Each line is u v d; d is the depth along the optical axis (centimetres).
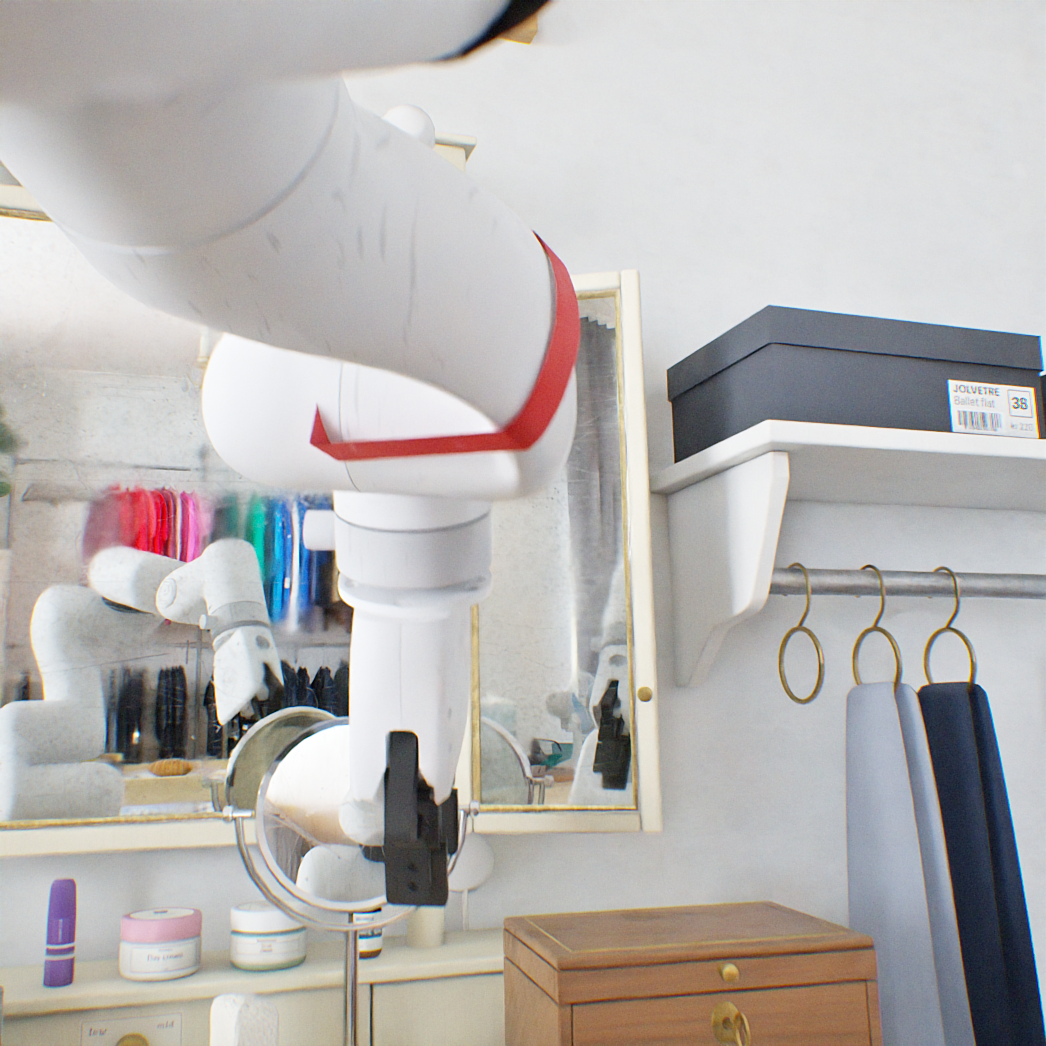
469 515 51.5
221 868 102.6
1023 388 112.6
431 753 52.5
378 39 14.6
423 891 57.1
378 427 40.9
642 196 129.3
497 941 100.1
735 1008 72.0
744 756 120.9
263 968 89.9
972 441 106.6
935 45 147.5
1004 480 119.2
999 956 105.3
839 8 143.5
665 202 130.2
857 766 111.2
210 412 42.2
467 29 18.3
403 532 50.5
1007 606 135.3
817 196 137.2
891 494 125.9
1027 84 151.4
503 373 34.8
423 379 33.4
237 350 41.9
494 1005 93.8
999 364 111.7
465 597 52.6
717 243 131.4
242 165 25.6
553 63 128.7
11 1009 82.1
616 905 113.6
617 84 130.9
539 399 36.5
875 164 140.9
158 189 25.1
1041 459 109.3
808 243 135.5
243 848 82.9
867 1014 74.1
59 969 86.3
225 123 24.3
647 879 115.1
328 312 30.8
